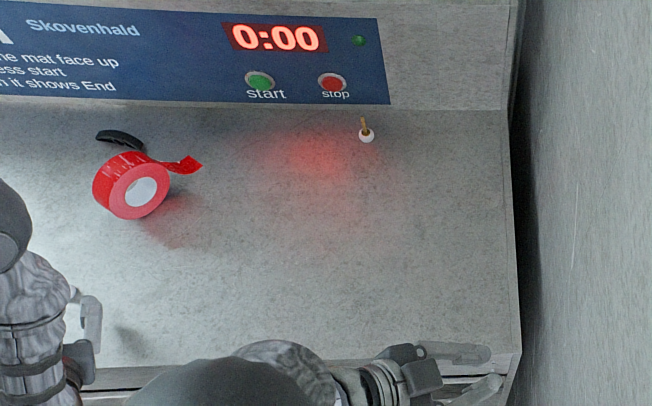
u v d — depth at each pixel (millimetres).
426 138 1067
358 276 979
